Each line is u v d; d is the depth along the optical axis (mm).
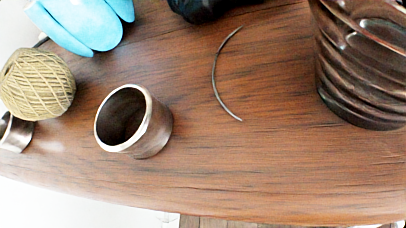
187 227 1066
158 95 150
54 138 180
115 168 139
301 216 93
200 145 121
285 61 121
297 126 104
